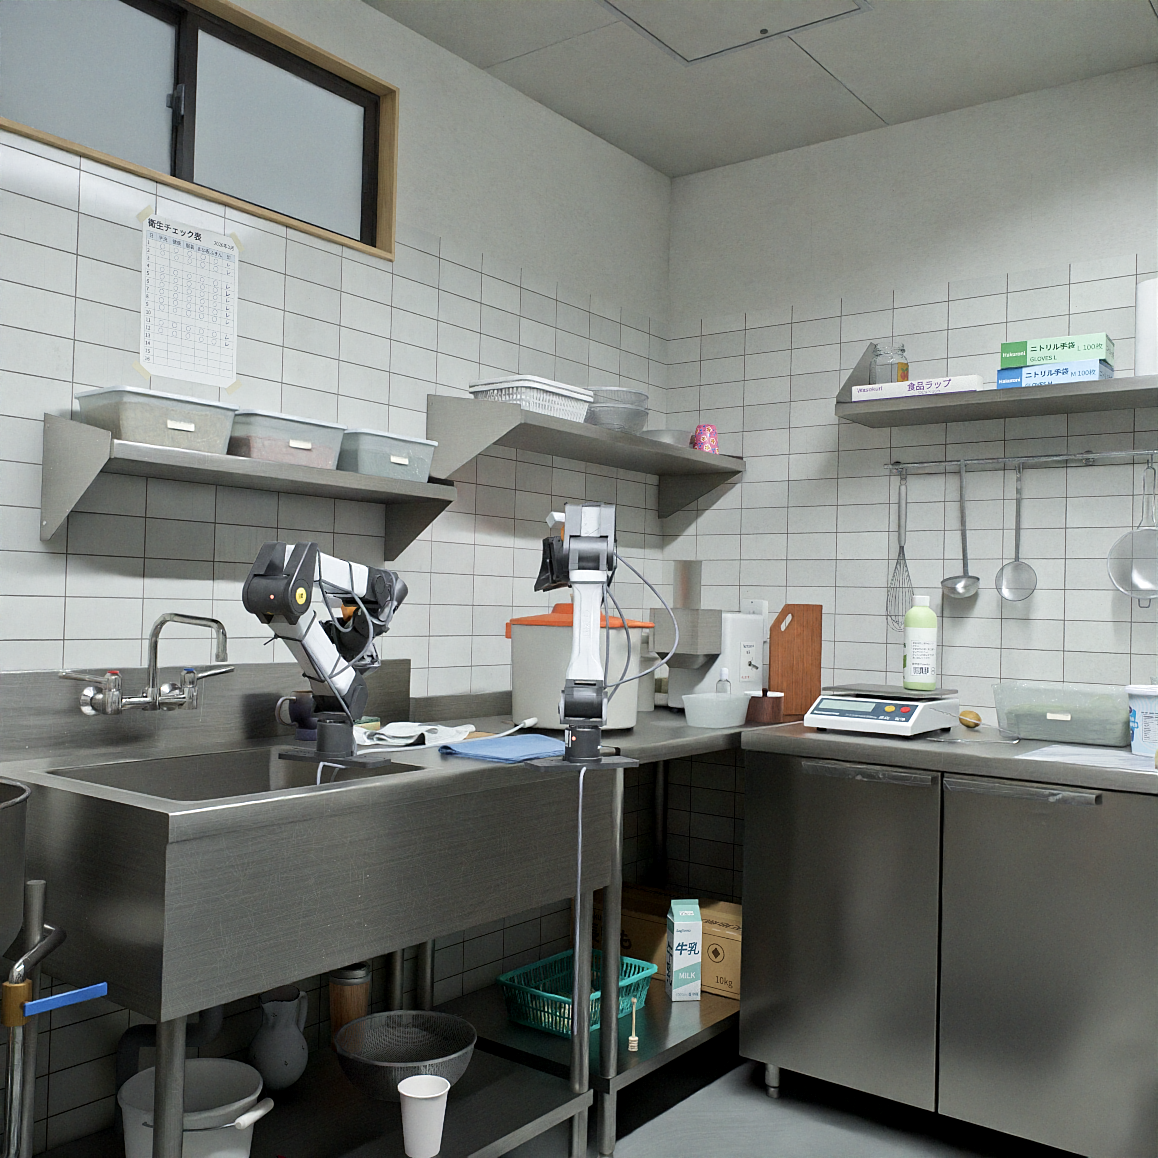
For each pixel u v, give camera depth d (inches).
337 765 76.02
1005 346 107.43
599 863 88.78
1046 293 112.55
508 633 105.81
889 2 97.91
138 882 60.26
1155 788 83.88
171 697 81.41
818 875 100.14
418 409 105.82
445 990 109.22
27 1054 60.74
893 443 121.51
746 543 131.75
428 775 73.82
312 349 95.95
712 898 132.95
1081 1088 86.71
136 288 83.11
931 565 118.62
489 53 108.82
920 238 120.44
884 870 96.55
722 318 134.63
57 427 76.55
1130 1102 84.65
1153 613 105.88
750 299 132.45
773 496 129.86
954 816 93.15
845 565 124.34
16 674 75.41
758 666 122.95
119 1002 60.96
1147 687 94.48
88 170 80.13
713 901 122.60
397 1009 101.03
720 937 111.73
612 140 128.48
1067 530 110.67
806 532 127.25
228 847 61.82
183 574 86.36
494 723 106.25
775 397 130.10
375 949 70.33
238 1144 68.23
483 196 112.68
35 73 80.80
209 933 60.91
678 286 138.47
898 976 95.53
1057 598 111.02
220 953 61.46
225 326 89.09
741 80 113.08
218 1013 74.92
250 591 71.78
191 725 85.91
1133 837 85.10
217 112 91.24
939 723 106.10
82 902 63.45
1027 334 113.52
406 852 72.36
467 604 111.27
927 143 120.31
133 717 82.13
